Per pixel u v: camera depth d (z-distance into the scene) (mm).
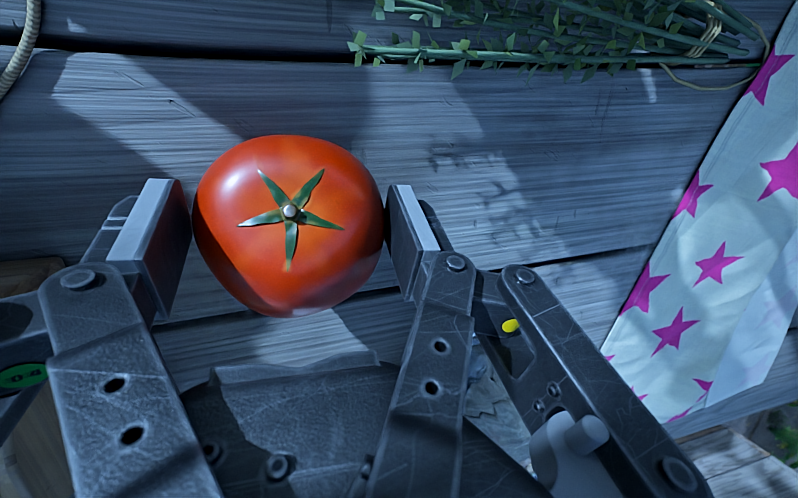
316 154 107
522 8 153
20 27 110
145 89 123
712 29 140
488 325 99
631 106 190
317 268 105
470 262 95
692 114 205
